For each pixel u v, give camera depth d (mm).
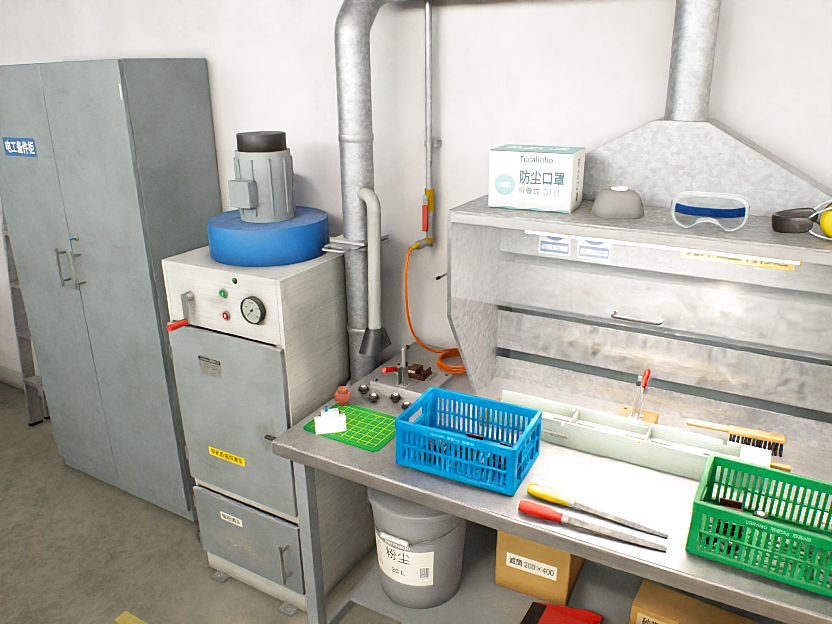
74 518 2728
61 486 2943
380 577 2092
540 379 1963
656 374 1780
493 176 1573
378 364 2165
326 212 2143
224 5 2264
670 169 1559
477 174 1998
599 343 1835
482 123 1939
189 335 2058
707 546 1276
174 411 2522
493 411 1629
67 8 2660
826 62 1478
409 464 1560
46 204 2497
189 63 2310
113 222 2325
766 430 1680
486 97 1908
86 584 2368
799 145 1558
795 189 1441
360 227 1975
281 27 2178
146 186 2241
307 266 1948
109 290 2463
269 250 1935
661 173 1572
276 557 2199
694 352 1711
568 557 1926
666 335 1848
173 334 2097
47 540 2595
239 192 1954
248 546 2259
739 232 1347
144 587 2356
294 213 2089
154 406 2552
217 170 2512
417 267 2209
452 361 2146
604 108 1756
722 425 1645
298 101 2237
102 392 2709
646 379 1730
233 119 2404
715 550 1245
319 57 2142
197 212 2460
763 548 1193
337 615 2023
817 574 1154
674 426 1738
